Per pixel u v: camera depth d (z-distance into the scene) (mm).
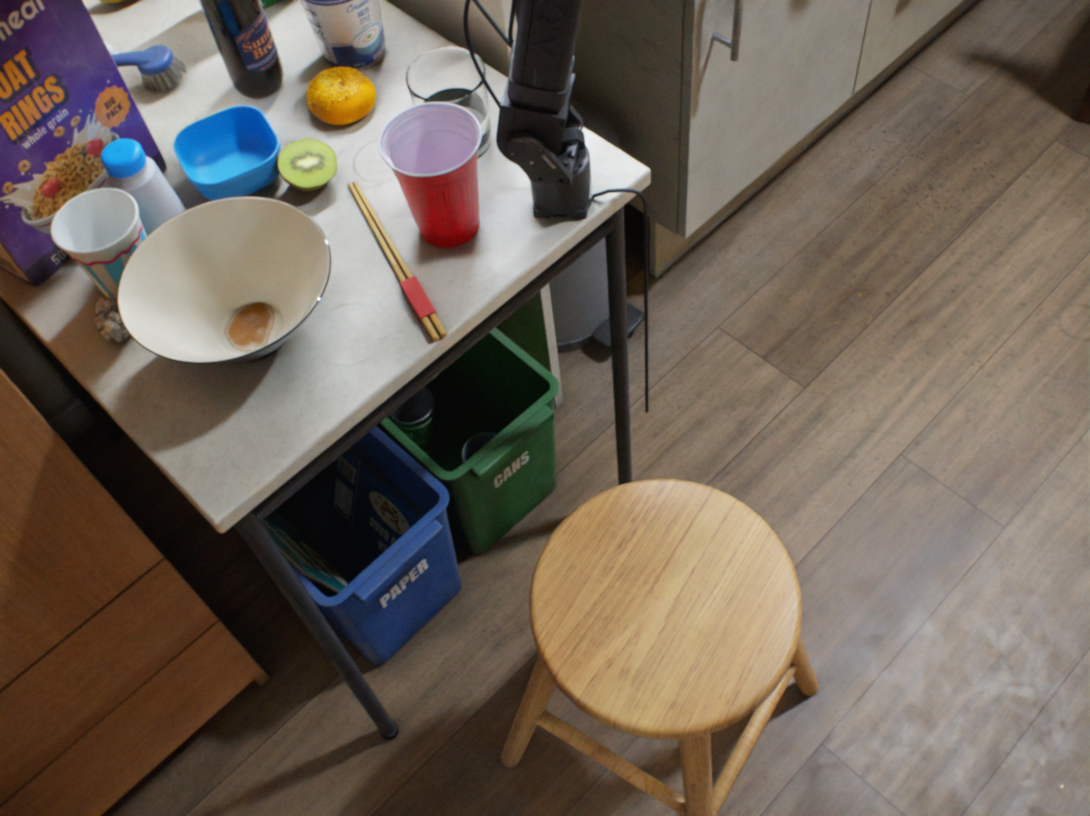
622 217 1172
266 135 1157
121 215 1048
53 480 1042
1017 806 1452
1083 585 1612
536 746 1539
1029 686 1537
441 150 1059
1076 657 1555
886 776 1484
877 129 2152
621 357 1380
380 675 1611
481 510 1594
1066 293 1904
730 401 1830
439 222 1039
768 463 1761
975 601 1610
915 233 2001
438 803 1505
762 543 1197
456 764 1533
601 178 1115
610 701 1113
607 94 1722
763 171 1900
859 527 1688
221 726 1586
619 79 1673
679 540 1208
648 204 1842
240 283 1041
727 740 1525
